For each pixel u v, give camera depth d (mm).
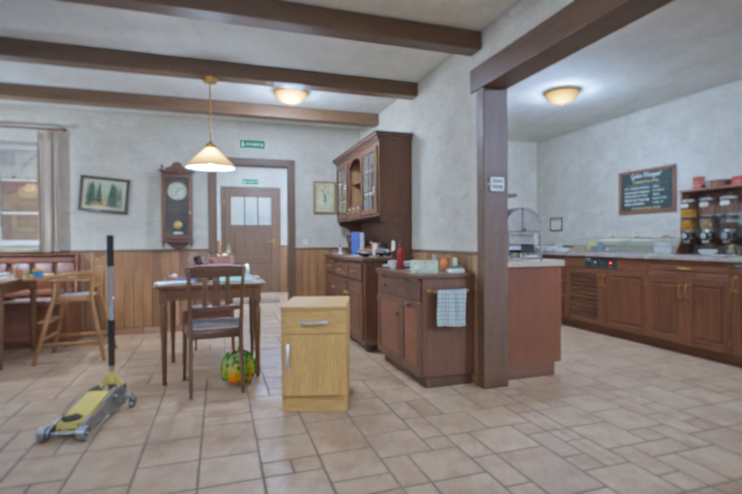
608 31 2401
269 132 5790
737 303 3748
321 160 6002
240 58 3737
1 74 4056
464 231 3539
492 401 3035
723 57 3784
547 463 2191
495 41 3118
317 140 5982
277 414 2834
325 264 6027
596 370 3731
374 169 4440
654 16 3077
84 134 5153
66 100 4403
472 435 2515
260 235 9389
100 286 4480
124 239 5289
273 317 6421
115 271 5258
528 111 5346
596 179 5960
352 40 3115
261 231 9400
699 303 4048
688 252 4691
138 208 5331
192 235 5370
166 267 5426
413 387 3334
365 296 4341
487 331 3277
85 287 5166
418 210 4354
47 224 4973
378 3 2883
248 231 9319
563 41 2519
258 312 3610
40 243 4956
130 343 4839
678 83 4413
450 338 3338
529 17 2775
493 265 3287
